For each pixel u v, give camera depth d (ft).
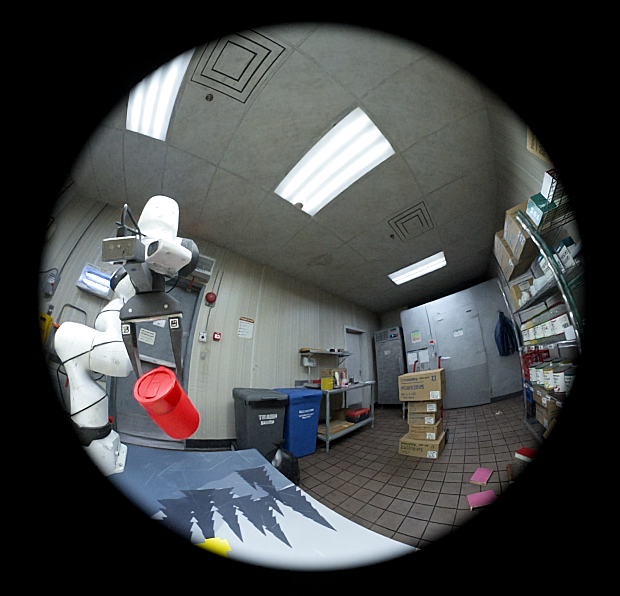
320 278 10.000
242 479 0.876
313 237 6.865
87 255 2.396
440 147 2.658
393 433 5.712
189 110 1.734
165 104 1.269
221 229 6.103
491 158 2.139
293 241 7.085
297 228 6.378
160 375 0.521
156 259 0.561
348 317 12.352
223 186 4.292
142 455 0.589
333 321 11.019
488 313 6.533
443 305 9.243
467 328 7.405
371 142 3.100
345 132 2.925
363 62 1.107
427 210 4.929
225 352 5.892
